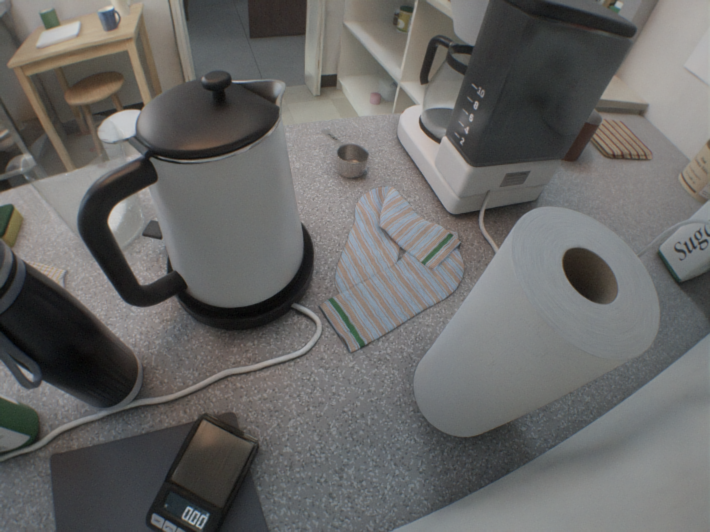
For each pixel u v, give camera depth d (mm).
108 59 1629
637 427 230
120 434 310
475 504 269
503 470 342
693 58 724
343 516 304
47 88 1574
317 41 1942
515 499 224
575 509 146
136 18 1315
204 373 360
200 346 375
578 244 207
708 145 643
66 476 274
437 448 350
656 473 129
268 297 382
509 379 223
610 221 589
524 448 357
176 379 351
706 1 629
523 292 182
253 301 372
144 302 314
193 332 382
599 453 225
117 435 309
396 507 314
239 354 377
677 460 127
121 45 1256
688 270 501
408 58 1467
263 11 2596
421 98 1499
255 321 383
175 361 362
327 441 341
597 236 215
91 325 251
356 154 558
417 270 462
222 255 307
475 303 240
